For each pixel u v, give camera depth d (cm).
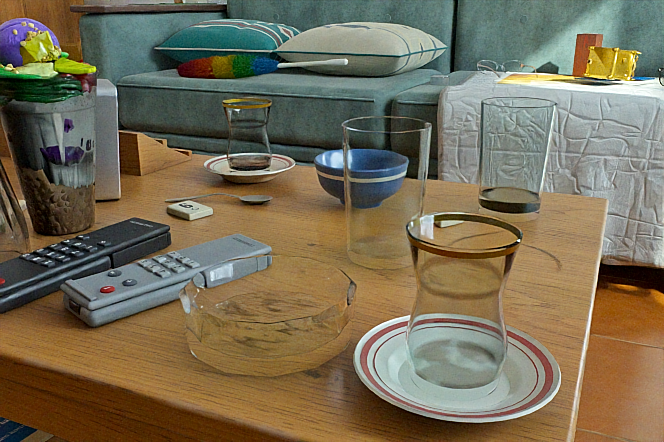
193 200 69.0
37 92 52.8
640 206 139.4
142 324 42.5
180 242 57.0
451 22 208.7
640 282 153.8
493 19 201.4
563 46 195.5
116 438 40.3
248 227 60.8
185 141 187.6
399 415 33.1
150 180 76.8
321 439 31.3
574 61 183.9
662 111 132.9
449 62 212.9
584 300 45.8
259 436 32.4
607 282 153.8
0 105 54.0
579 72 183.7
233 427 33.0
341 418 32.9
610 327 132.5
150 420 35.4
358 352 36.0
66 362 38.0
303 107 167.8
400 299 46.0
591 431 100.5
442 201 68.6
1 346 39.8
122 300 42.7
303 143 172.1
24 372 38.8
